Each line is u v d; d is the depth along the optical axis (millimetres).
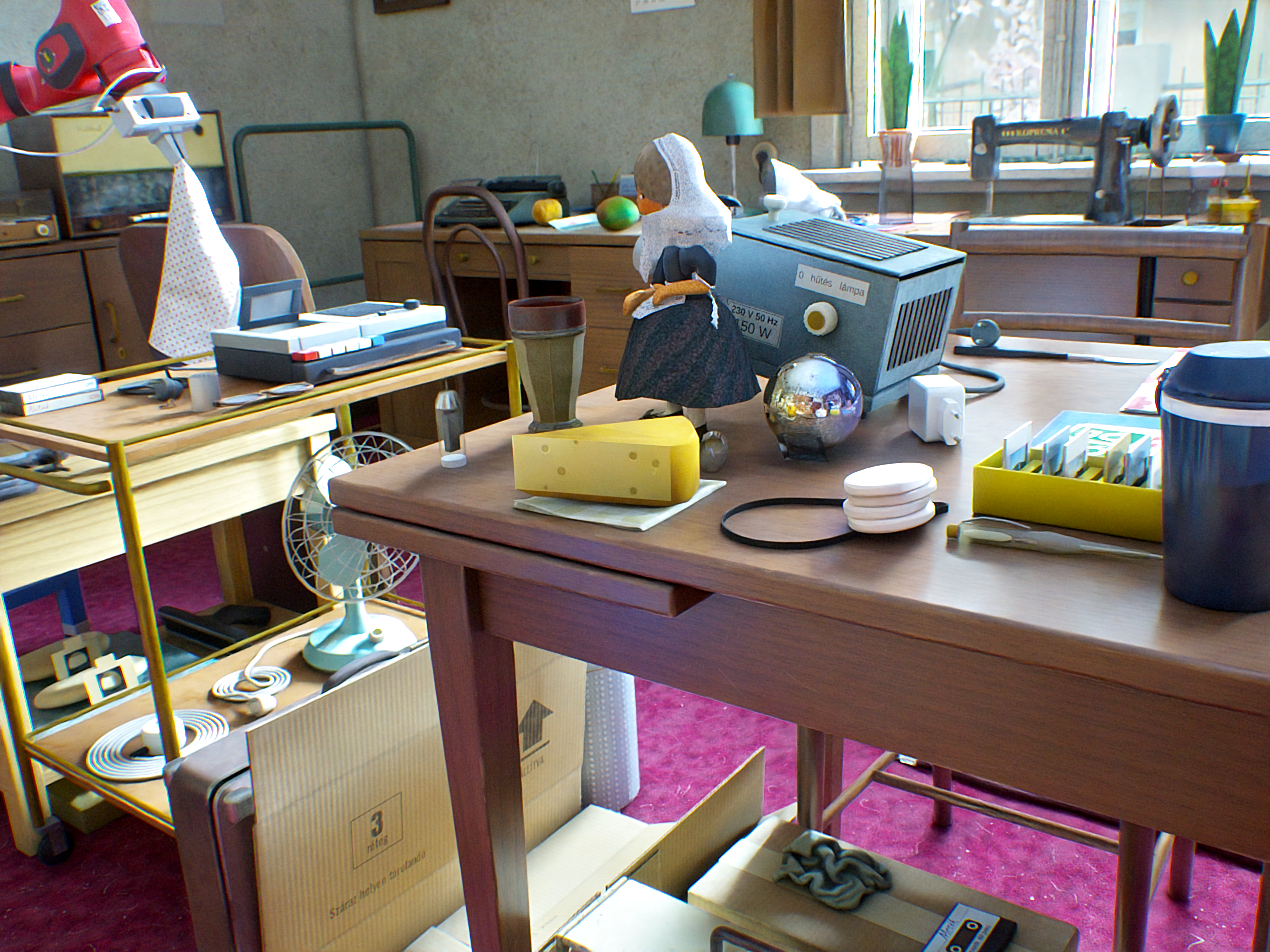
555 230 3184
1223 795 640
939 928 1149
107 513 1809
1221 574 612
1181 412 603
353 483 933
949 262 1095
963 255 1079
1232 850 645
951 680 723
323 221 4226
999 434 977
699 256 962
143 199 3283
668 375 961
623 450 815
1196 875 1596
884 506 739
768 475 897
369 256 3543
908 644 735
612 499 832
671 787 1873
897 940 1149
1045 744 696
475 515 852
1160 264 2257
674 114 3507
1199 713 636
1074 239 1430
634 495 824
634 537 776
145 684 1827
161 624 2618
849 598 676
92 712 1870
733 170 3279
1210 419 589
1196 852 1645
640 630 871
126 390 1617
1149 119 2426
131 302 3182
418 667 1376
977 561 705
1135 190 2779
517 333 1021
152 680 1367
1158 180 2742
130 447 1329
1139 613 622
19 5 3292
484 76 3912
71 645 2006
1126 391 1100
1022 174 2847
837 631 765
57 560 1755
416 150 4192
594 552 789
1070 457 754
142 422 1448
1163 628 603
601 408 1138
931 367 1123
